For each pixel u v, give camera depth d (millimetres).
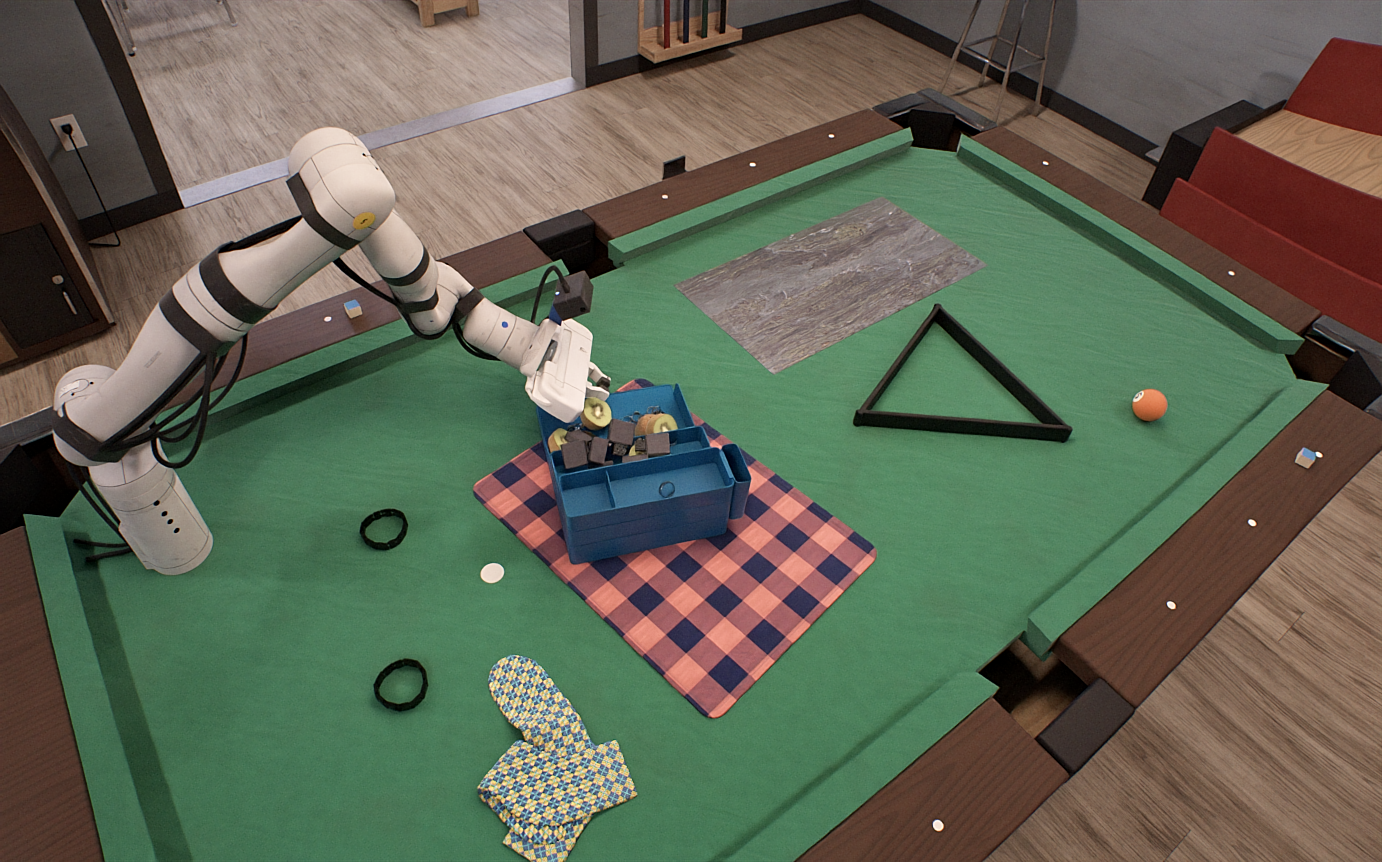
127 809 907
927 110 2113
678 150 3500
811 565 1211
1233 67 3167
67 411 923
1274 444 1363
